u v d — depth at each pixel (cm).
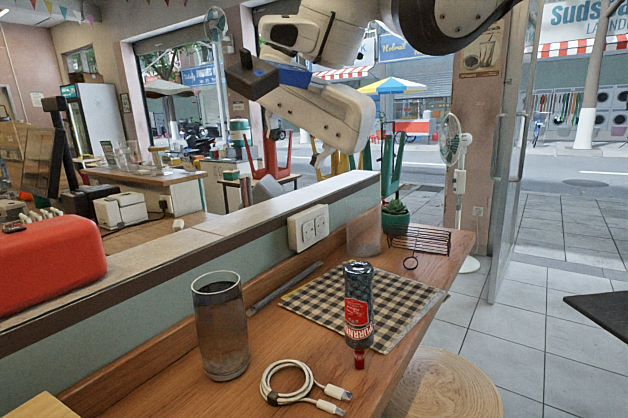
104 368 41.6
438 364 86.4
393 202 92.3
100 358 42.0
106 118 576.5
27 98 656.0
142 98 592.3
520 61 186.1
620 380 163.8
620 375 166.7
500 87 264.8
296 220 68.2
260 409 40.7
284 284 67.7
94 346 41.2
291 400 40.6
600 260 286.0
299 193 84.2
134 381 44.2
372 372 45.6
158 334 47.7
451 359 87.8
